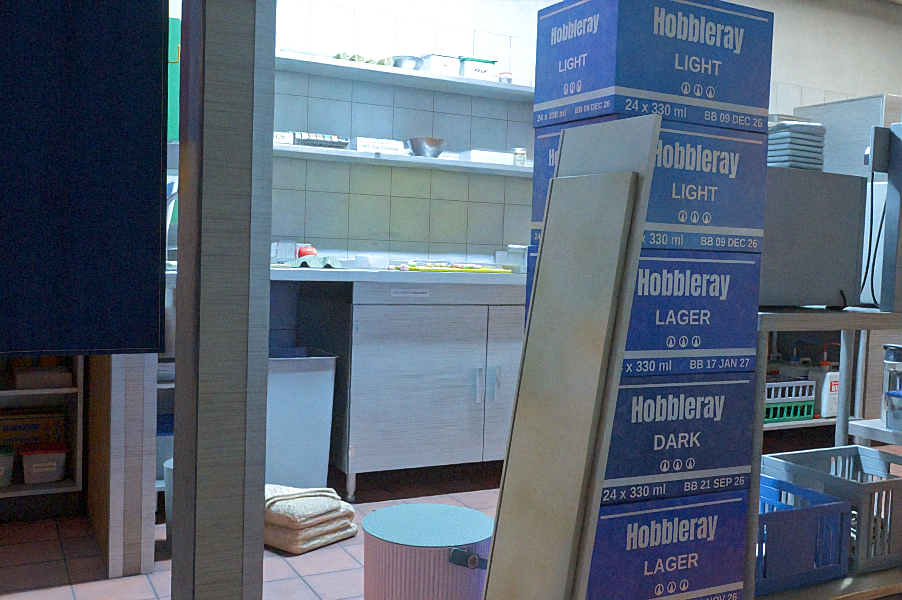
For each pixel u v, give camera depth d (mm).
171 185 3111
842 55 5292
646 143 1514
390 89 3939
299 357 3481
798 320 1968
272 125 1503
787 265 2039
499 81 3997
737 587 1831
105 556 2572
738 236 1785
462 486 3605
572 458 1533
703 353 1755
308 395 3188
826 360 4823
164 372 3011
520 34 4235
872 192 2183
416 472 3806
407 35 3960
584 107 1690
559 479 1555
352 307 3231
